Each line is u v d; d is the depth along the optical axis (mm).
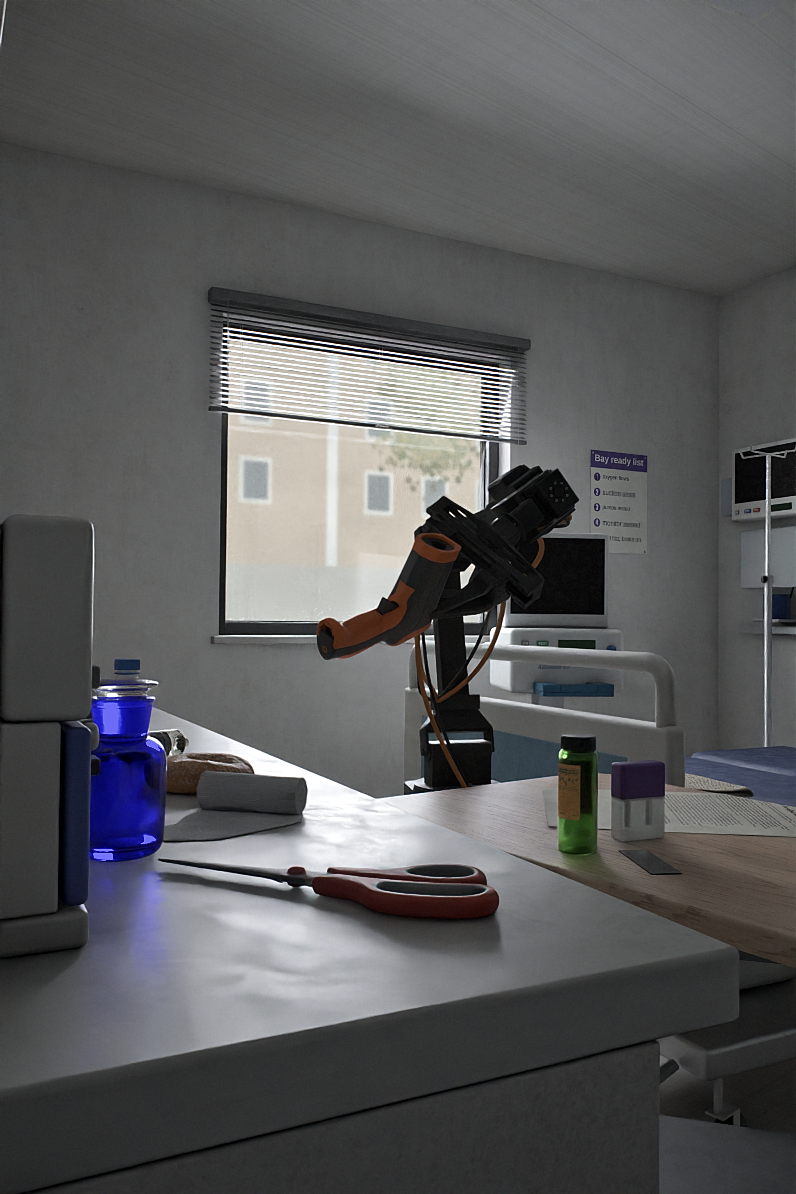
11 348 3109
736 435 4393
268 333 3592
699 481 4433
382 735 3689
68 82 2751
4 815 421
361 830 686
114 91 2796
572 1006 403
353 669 3638
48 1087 311
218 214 3423
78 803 436
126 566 3264
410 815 740
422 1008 375
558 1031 400
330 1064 354
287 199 3507
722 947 447
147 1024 356
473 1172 381
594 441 4164
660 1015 425
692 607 4404
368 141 3074
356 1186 358
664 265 4119
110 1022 358
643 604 4275
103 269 3242
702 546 4436
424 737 1312
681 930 471
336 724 3604
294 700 3530
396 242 3742
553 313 4074
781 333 4171
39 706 428
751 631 4185
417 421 3735
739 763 2532
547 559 3335
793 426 4104
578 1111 404
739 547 4365
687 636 4389
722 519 4462
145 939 450
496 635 1201
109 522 3241
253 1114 341
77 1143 314
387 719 3700
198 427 3382
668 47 2553
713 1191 1208
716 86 2737
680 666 4368
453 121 2945
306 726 3550
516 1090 390
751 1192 1207
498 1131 386
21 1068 321
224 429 3511
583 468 4135
